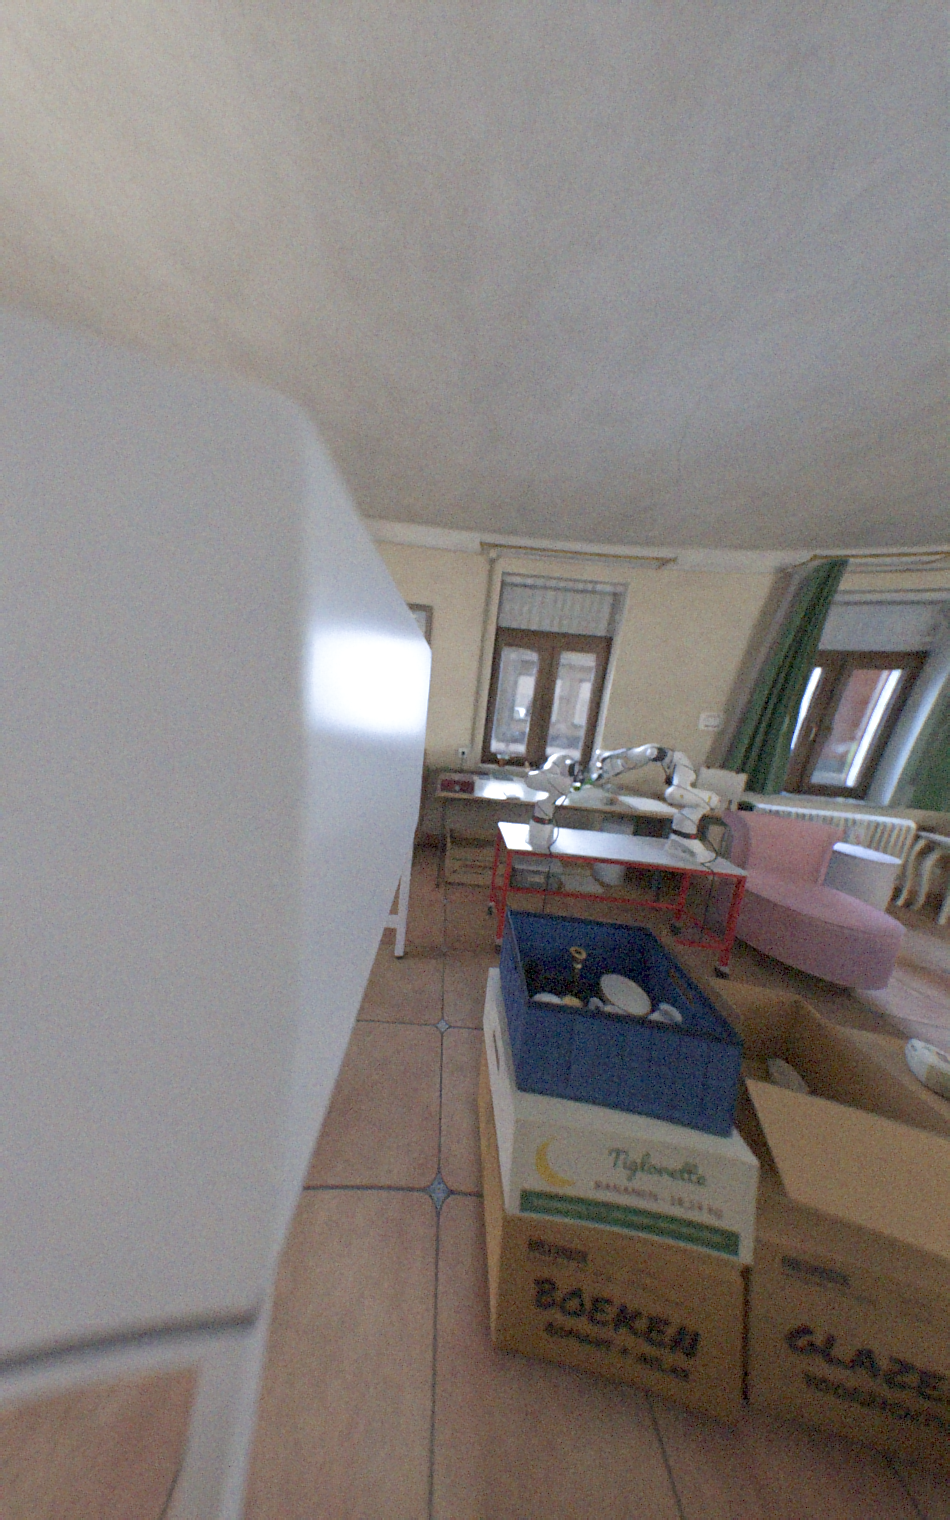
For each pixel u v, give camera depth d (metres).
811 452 1.892
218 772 0.328
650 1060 0.836
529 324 1.351
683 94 0.996
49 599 0.303
